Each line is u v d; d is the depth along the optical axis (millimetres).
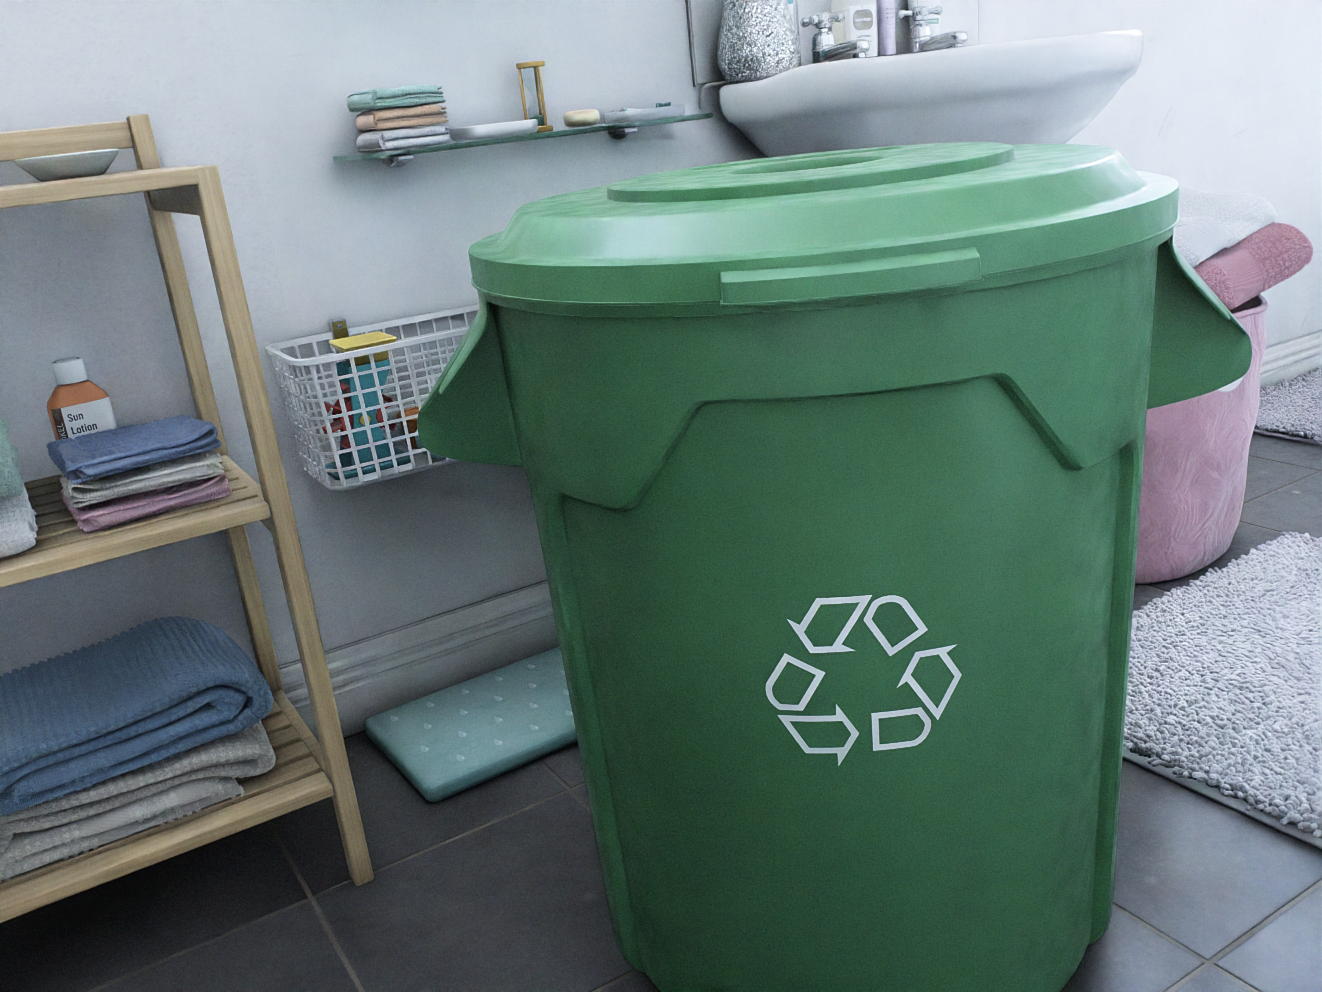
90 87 1329
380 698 1677
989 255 732
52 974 1238
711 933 999
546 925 1231
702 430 815
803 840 919
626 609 924
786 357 761
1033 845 956
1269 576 1790
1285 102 2509
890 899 930
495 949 1203
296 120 1454
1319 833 1214
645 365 800
